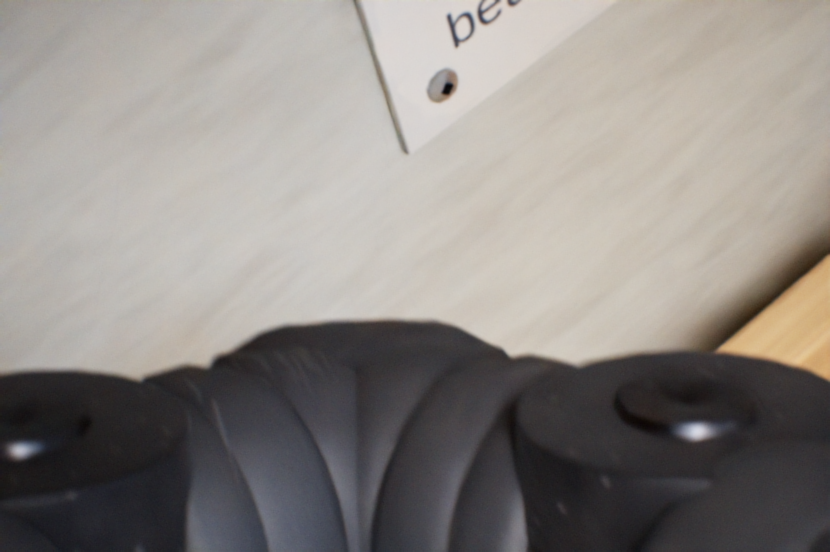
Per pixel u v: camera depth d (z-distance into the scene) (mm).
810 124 413
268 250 336
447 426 105
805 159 419
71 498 95
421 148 346
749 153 405
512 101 354
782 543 89
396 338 112
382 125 337
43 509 95
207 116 313
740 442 97
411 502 104
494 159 359
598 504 96
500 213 367
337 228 343
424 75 334
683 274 413
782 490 91
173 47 301
